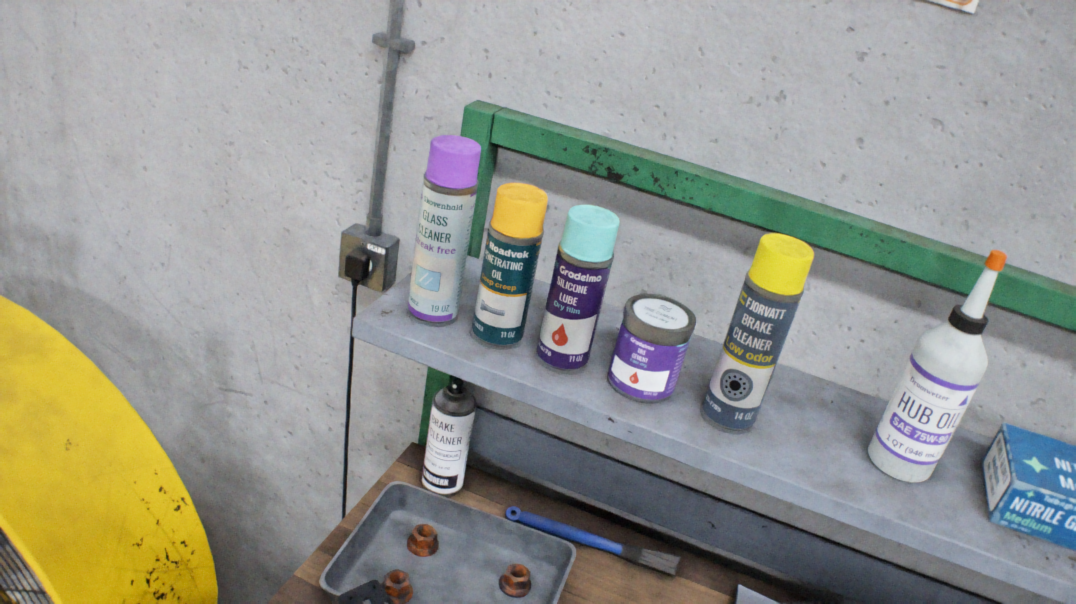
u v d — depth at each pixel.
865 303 1.165
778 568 1.380
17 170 1.680
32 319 1.432
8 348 1.369
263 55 1.349
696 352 1.177
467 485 1.436
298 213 1.457
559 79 1.191
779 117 1.104
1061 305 1.023
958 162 1.044
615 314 1.227
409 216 1.377
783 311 0.947
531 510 1.412
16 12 1.505
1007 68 0.978
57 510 1.276
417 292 1.104
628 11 1.117
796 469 0.993
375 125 1.329
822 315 1.195
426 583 1.239
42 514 1.255
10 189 1.713
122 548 1.355
